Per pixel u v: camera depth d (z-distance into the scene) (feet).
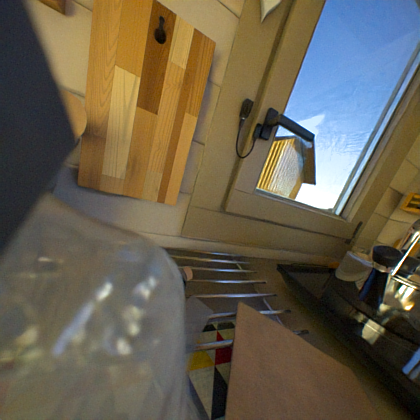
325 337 0.918
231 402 0.497
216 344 0.632
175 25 0.856
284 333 0.772
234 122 1.162
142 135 0.975
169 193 1.149
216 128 1.134
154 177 1.079
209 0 0.936
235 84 1.078
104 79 0.835
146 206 1.215
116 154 0.964
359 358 0.786
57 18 0.772
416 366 0.659
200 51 0.930
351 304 1.004
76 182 1.018
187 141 1.072
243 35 0.999
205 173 1.219
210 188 1.274
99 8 0.748
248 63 1.062
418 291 0.793
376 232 2.543
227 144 1.199
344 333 0.822
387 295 0.870
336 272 1.203
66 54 0.820
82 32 0.813
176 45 0.885
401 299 0.831
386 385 0.692
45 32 0.774
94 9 0.744
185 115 1.016
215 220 1.391
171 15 0.838
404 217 2.365
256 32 1.017
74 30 0.802
